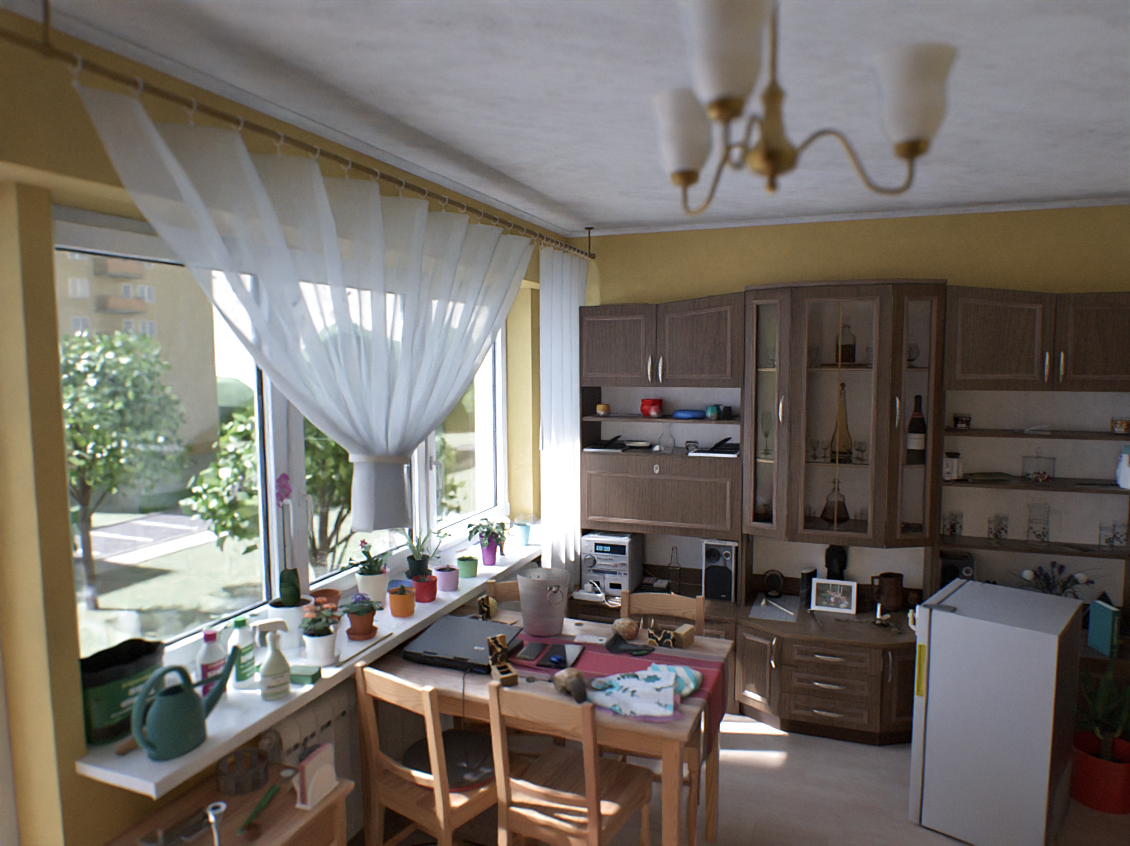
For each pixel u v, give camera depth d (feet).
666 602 9.680
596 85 6.490
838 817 9.424
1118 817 9.285
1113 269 11.197
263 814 6.220
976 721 8.655
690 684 7.605
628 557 12.925
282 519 8.144
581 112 7.214
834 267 12.607
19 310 5.331
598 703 7.208
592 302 14.169
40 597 5.510
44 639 5.536
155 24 5.187
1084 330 10.383
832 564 12.639
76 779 5.766
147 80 5.696
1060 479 11.429
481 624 8.861
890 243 12.270
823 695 11.203
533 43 5.604
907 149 3.595
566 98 6.817
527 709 6.858
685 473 12.577
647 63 6.001
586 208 11.920
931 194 10.895
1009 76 6.242
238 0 4.861
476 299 9.578
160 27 5.237
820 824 9.286
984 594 9.461
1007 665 8.394
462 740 8.341
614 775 7.781
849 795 9.900
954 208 11.830
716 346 12.221
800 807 9.650
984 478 11.284
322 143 7.625
